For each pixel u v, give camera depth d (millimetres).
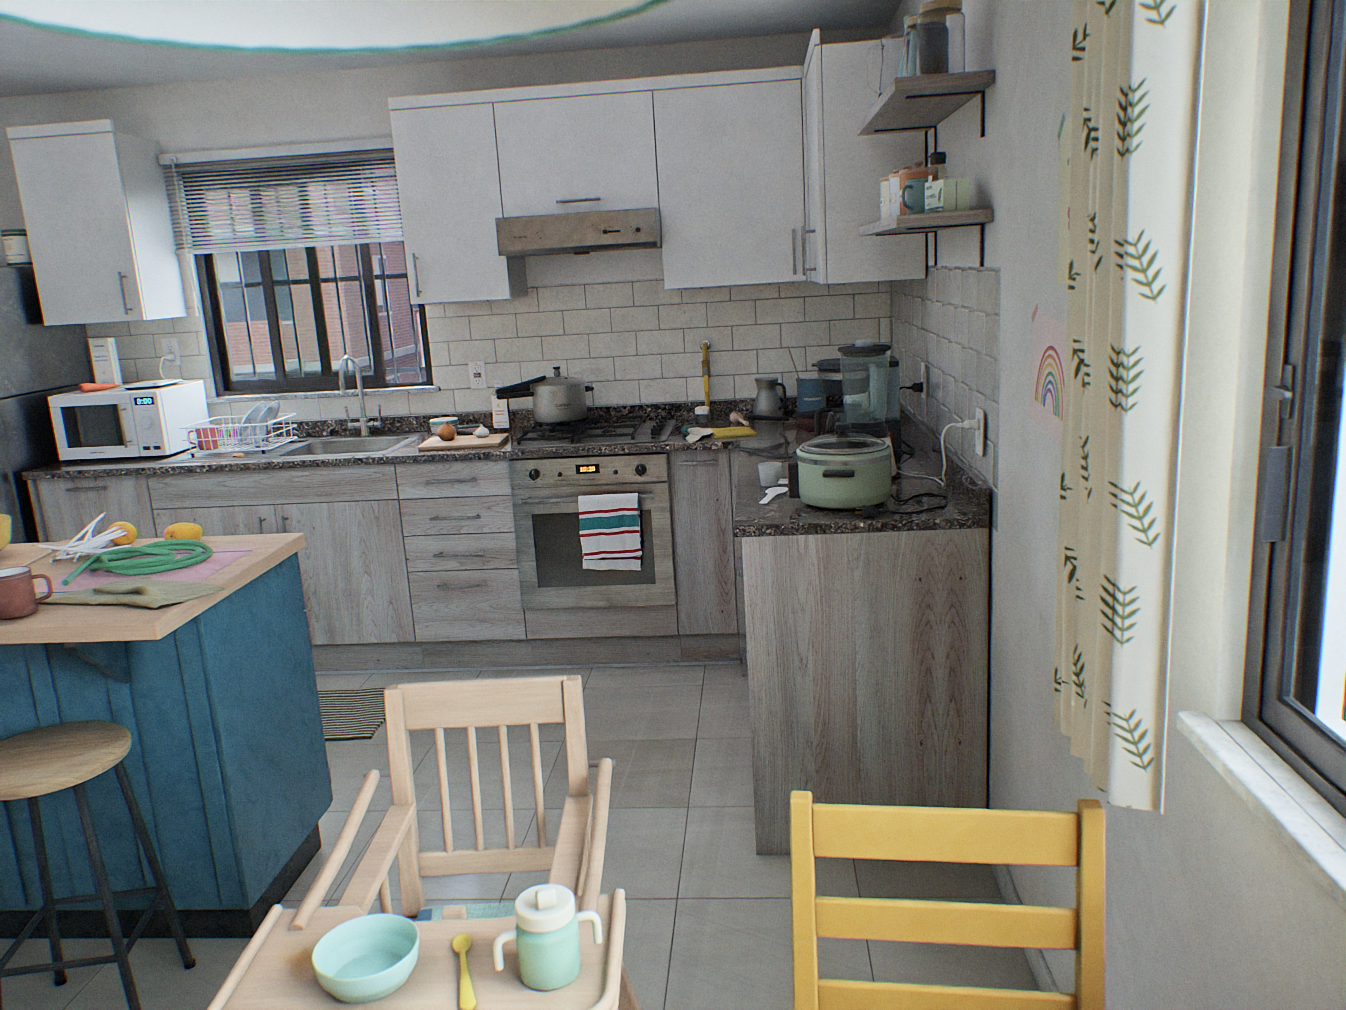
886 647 2633
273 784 2655
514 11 590
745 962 2370
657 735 3544
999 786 2585
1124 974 1698
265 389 4611
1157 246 1049
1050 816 1261
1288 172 1139
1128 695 1170
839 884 2642
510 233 3870
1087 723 1265
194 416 4430
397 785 1642
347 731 3705
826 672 2661
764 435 3900
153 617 2171
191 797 2456
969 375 2756
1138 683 1161
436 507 4020
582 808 1602
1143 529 1122
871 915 1312
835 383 3239
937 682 2643
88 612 2234
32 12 502
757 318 4340
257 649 2599
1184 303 1052
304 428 4579
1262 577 1236
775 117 3836
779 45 4094
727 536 3953
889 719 2676
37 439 4235
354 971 1219
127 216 4119
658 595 3984
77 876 2522
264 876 2589
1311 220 1109
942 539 2559
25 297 4198
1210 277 1275
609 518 3858
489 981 1195
